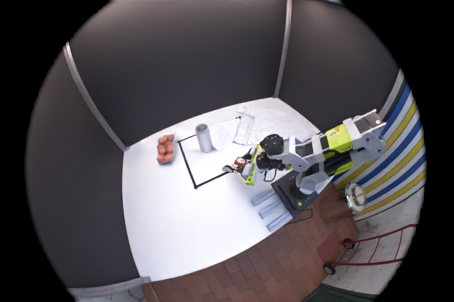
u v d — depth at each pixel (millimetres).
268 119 791
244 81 762
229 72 659
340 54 263
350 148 176
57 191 105
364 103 308
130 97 480
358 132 148
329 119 619
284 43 532
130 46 256
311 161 277
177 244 402
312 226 1051
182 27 304
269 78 811
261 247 1003
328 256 797
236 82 746
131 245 375
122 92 426
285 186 472
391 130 302
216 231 435
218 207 489
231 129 740
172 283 778
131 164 627
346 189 767
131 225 430
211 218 464
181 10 208
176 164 612
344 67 301
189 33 350
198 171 585
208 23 329
